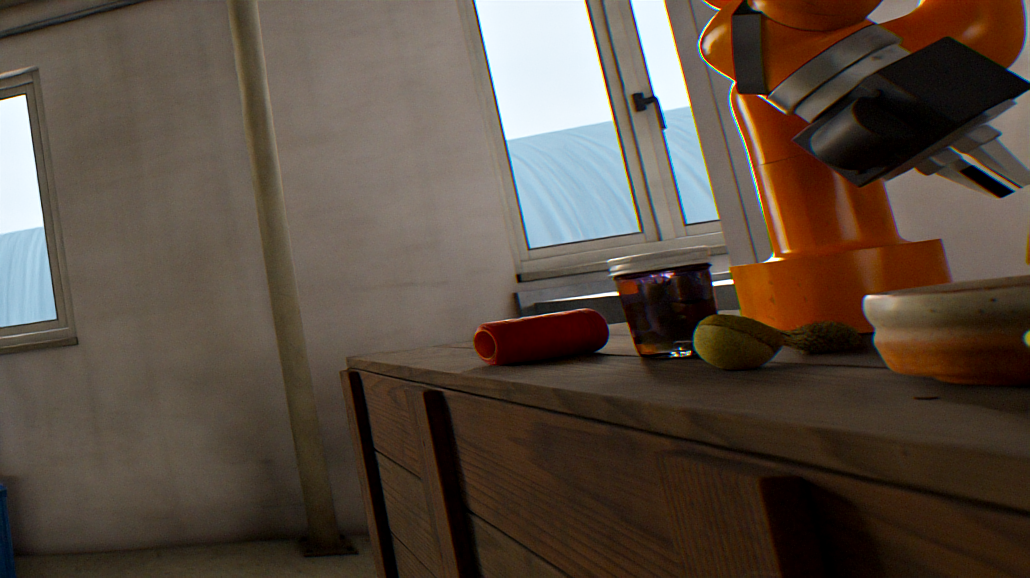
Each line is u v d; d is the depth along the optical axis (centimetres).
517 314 213.0
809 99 54.4
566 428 51.0
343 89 231.4
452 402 74.4
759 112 65.3
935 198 84.3
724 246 198.3
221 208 239.0
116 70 252.6
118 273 246.8
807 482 30.6
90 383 246.4
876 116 50.7
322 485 209.4
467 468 73.1
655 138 211.7
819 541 30.5
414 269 221.5
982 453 23.5
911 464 26.0
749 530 32.2
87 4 257.4
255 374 231.9
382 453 112.3
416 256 221.7
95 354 246.7
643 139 211.5
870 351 48.7
